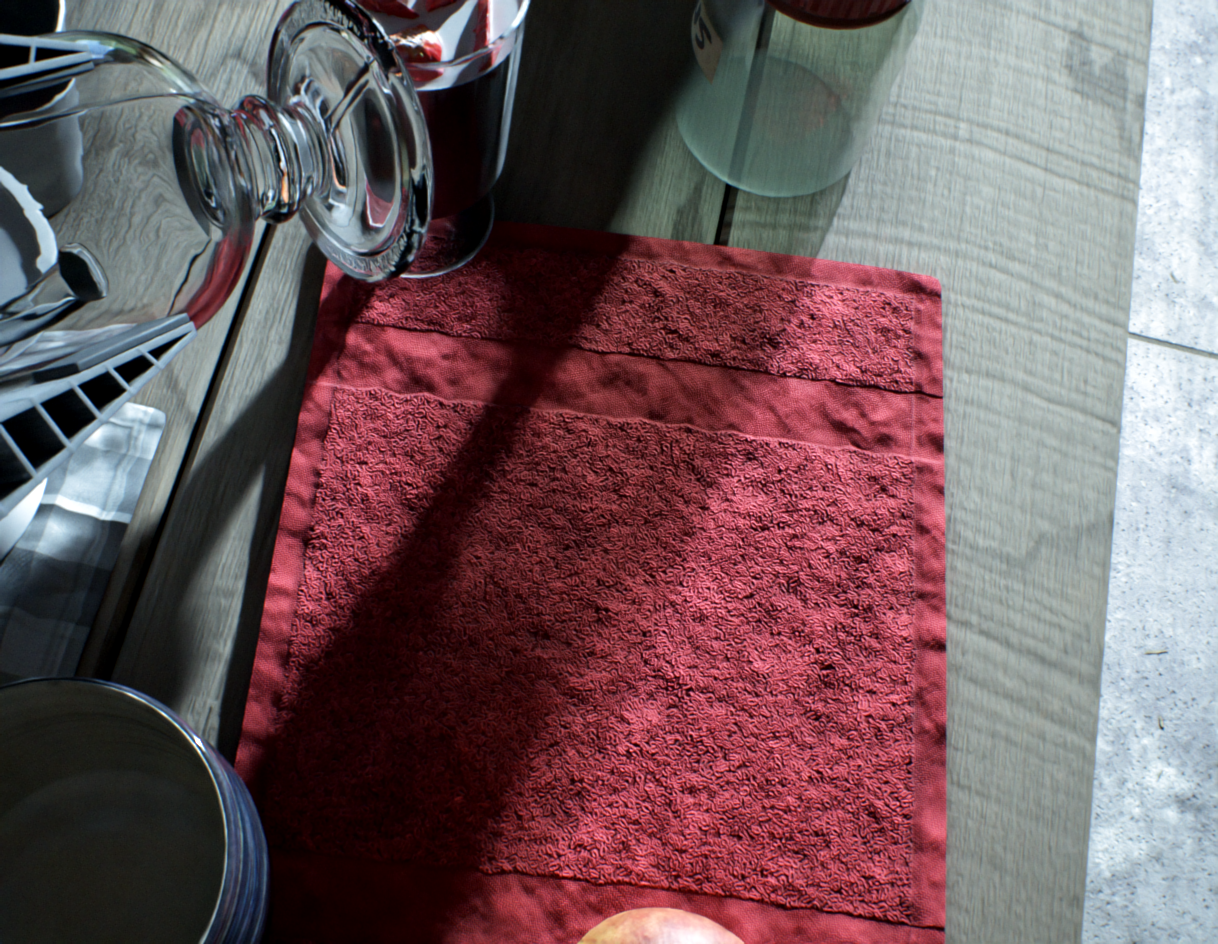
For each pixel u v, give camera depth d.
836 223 0.576
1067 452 0.548
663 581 0.507
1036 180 0.594
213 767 0.391
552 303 0.543
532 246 0.551
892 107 0.600
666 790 0.480
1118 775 1.324
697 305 0.549
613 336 0.540
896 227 0.578
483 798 0.473
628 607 0.503
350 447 0.513
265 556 0.500
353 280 0.537
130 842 0.447
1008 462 0.544
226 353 0.530
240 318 0.535
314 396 0.518
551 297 0.544
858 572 0.516
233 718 0.478
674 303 0.548
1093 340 0.568
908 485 0.531
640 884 0.468
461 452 0.517
